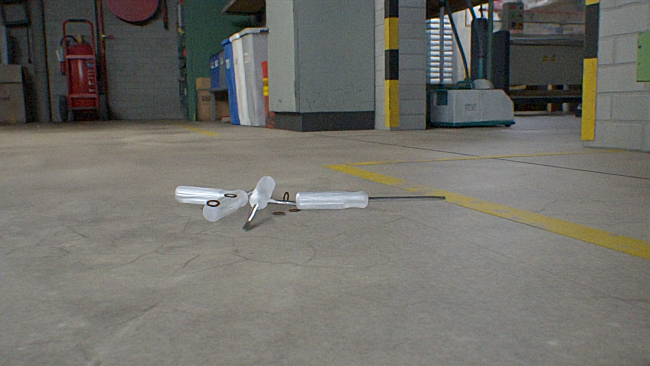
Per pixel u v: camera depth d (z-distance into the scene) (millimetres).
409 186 988
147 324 381
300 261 528
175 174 1233
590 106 1722
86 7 6994
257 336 358
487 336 352
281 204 807
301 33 3010
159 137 2792
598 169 1189
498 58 6146
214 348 341
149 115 7470
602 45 1670
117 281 477
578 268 491
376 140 2266
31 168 1415
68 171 1331
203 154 1742
